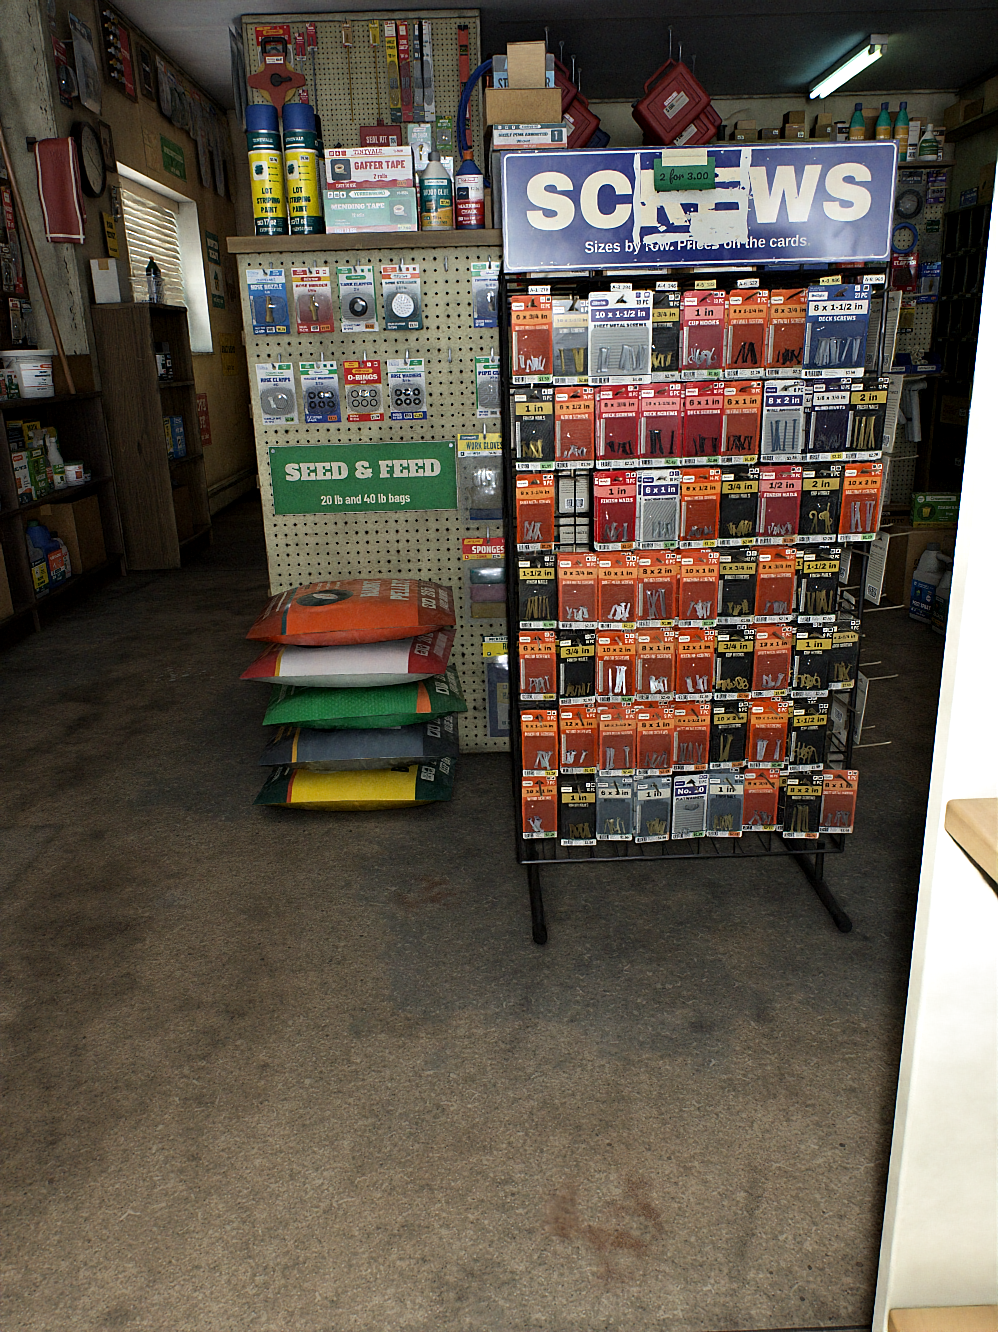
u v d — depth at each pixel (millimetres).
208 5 5345
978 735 505
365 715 2287
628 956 1806
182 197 6565
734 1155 1358
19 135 4518
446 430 2474
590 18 5759
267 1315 1153
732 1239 1232
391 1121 1438
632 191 1581
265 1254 1232
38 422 4587
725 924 1895
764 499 1666
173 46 6032
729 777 1821
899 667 3323
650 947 1831
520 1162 1358
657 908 1956
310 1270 1208
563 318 1616
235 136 7694
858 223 1602
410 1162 1364
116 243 5190
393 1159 1370
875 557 1846
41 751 2842
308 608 2253
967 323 7181
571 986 1727
